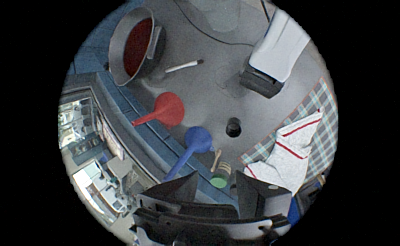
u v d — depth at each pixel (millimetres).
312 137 219
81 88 317
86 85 341
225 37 238
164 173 371
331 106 155
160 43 279
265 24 174
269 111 267
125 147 350
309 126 210
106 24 420
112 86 400
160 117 339
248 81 152
